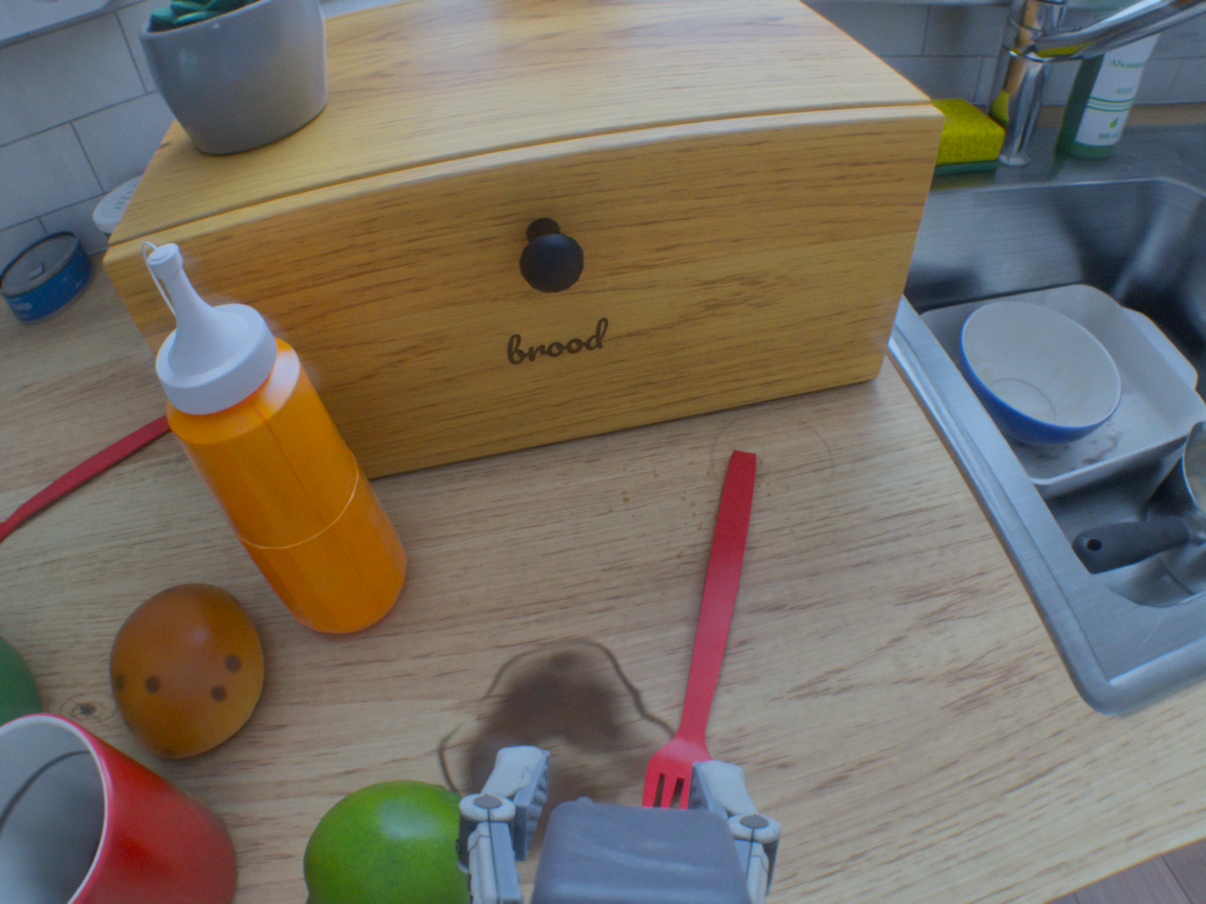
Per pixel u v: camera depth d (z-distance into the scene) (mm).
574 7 385
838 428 389
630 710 298
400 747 292
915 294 606
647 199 290
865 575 330
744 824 140
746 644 314
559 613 331
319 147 290
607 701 301
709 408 394
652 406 384
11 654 299
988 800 254
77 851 240
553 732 293
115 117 499
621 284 321
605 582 340
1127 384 601
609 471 382
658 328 344
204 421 227
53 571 358
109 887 177
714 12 368
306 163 282
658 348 354
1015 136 539
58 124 486
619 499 370
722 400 391
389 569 316
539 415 372
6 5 381
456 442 375
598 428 389
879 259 337
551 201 283
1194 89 661
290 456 244
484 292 309
